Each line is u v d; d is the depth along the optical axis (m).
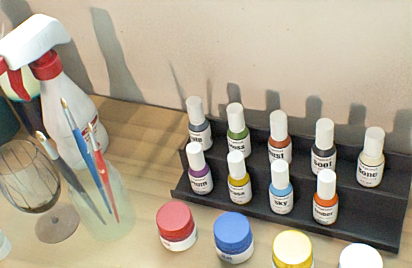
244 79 0.690
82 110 0.672
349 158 0.634
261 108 0.720
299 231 0.624
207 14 0.632
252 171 0.643
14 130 0.757
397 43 0.572
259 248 0.616
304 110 0.694
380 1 0.543
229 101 0.732
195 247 0.628
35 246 0.658
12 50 0.567
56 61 0.617
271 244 0.618
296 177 0.621
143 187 0.693
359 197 0.608
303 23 0.594
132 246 0.640
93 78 0.802
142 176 0.704
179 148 0.727
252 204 0.650
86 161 0.598
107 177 0.583
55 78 0.629
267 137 0.658
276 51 0.637
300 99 0.682
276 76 0.667
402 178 0.612
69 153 0.700
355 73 0.621
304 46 0.617
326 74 0.637
